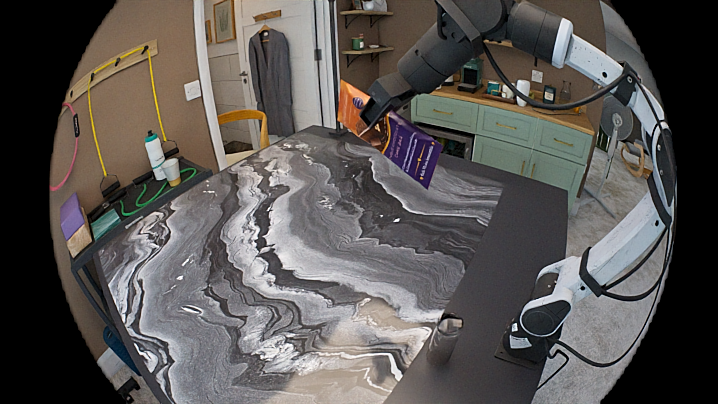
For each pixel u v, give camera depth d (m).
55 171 0.582
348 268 0.596
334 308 0.511
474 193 0.813
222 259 0.616
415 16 2.123
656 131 0.140
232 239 0.675
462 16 0.235
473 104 1.775
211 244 0.658
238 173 0.965
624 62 0.151
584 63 0.190
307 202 0.802
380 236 0.677
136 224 0.723
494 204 0.764
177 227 0.714
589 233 1.897
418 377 0.388
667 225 0.148
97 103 0.766
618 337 1.035
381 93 0.305
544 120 1.541
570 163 1.550
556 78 1.737
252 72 2.356
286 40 2.078
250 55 2.268
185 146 1.278
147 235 0.681
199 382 0.356
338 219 0.735
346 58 2.142
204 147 1.381
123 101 0.898
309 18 1.857
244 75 2.437
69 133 0.644
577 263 0.304
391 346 0.440
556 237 0.631
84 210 0.820
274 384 0.376
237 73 2.761
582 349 1.092
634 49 3.529
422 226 0.701
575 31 1.433
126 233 0.684
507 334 0.405
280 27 2.042
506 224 0.690
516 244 0.626
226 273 0.580
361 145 1.114
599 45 1.349
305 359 0.420
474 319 0.471
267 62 2.264
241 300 0.520
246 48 2.358
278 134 2.548
